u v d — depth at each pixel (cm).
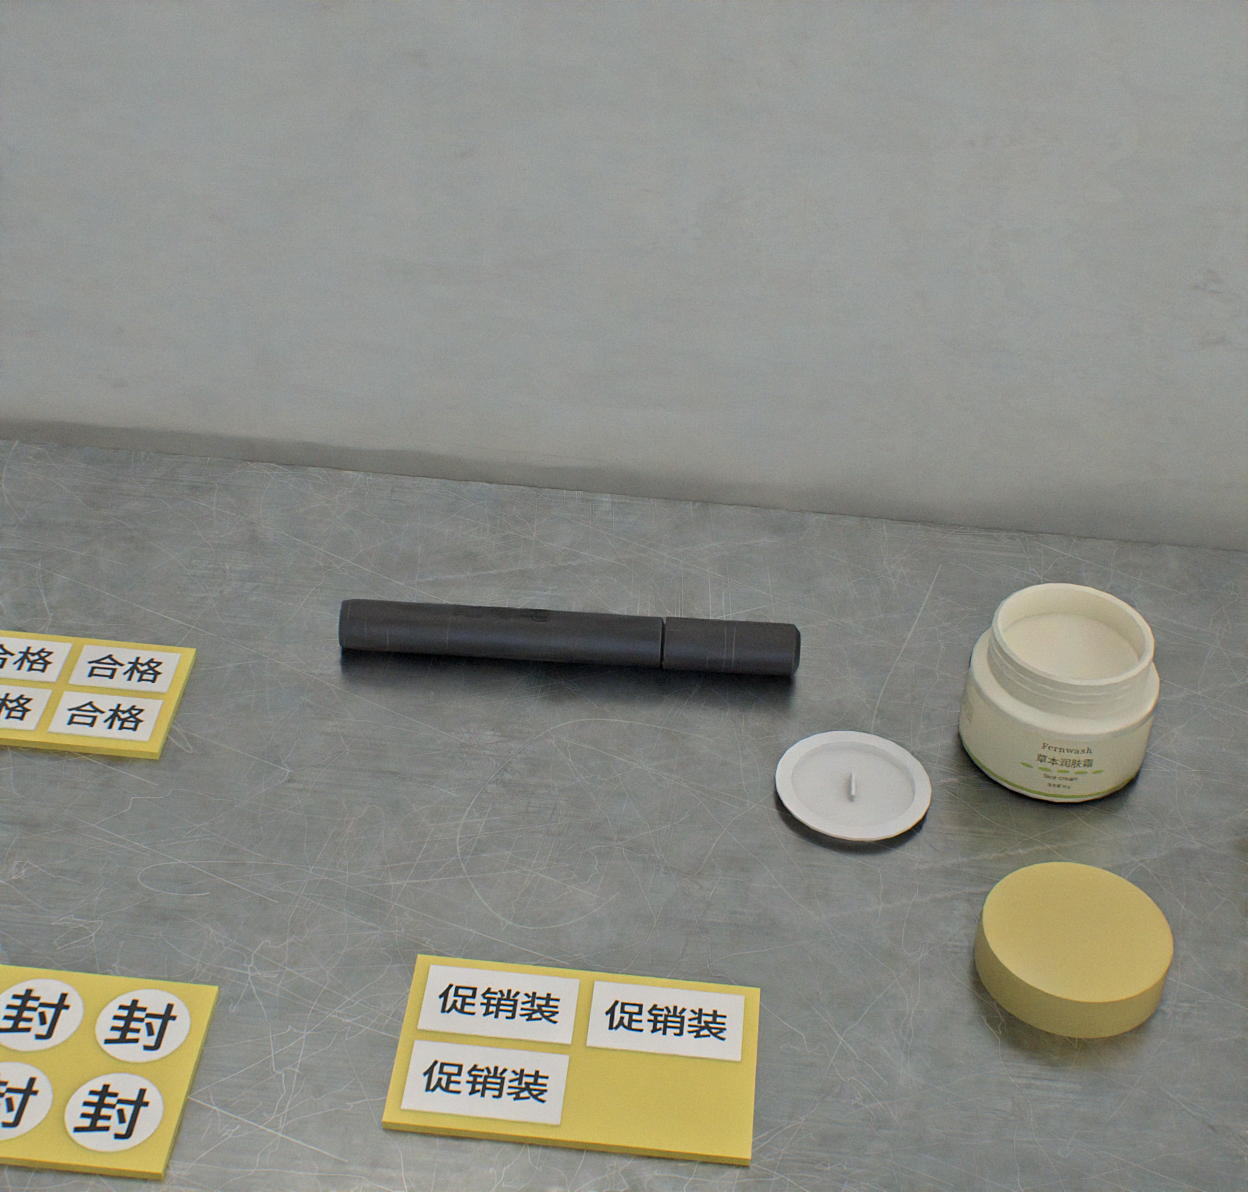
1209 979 61.9
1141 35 69.9
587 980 60.4
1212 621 74.3
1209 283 74.9
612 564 75.1
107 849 63.7
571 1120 56.8
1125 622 67.7
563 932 62.1
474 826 65.2
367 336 79.0
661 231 75.5
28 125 75.2
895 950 62.2
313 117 74.1
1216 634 73.8
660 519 77.2
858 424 79.4
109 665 69.4
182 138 75.0
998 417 78.7
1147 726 66.5
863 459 80.3
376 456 82.0
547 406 80.1
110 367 80.7
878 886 64.1
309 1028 59.0
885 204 74.2
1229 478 79.4
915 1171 56.4
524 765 67.3
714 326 77.5
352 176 75.3
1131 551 77.1
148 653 69.9
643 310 77.4
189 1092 57.2
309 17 72.0
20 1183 54.8
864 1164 56.5
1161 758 68.9
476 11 71.4
